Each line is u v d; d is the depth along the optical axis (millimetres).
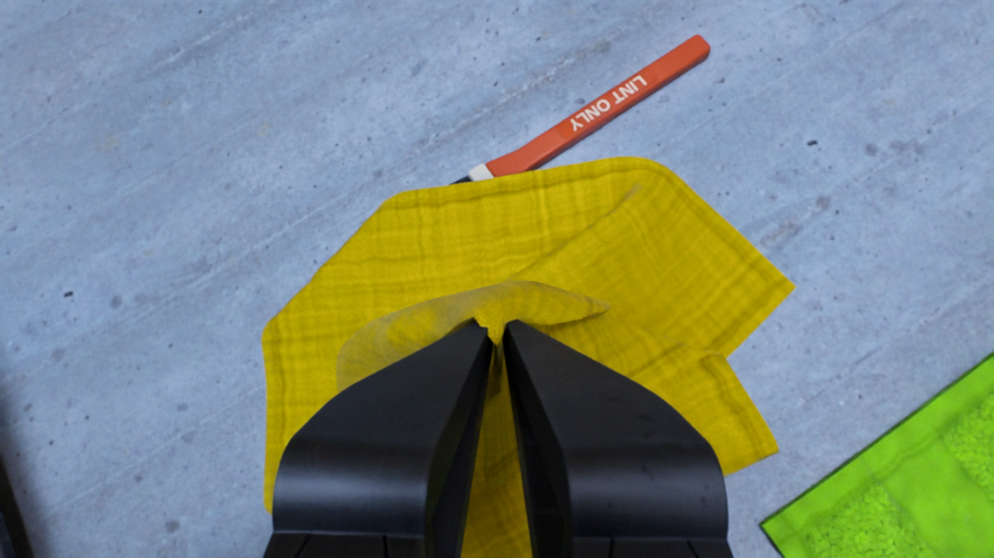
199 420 232
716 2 263
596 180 243
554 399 88
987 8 251
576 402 87
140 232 256
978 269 222
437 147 255
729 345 220
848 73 248
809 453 210
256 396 233
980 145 235
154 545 220
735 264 229
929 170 234
